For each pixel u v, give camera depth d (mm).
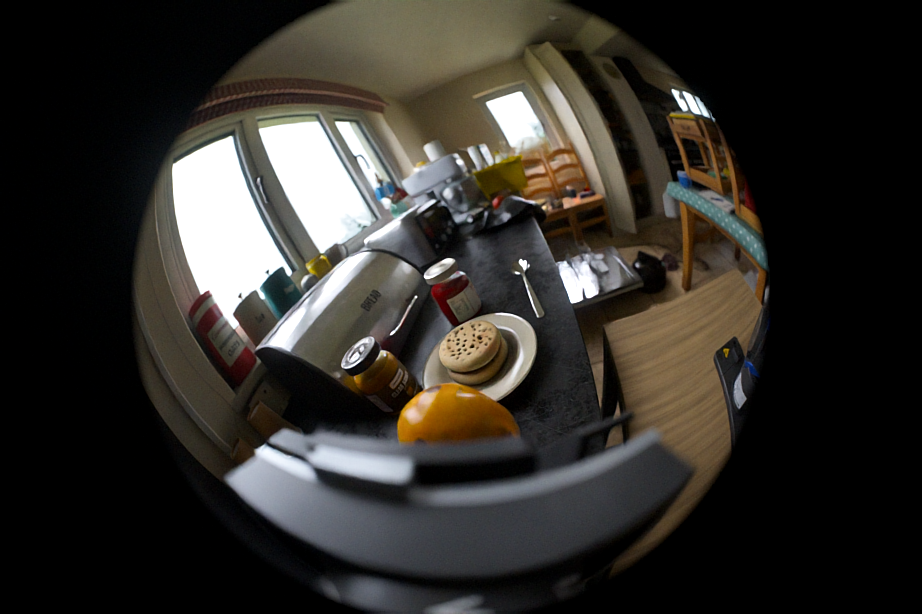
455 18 460
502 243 637
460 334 320
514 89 1729
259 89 254
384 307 445
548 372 245
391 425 289
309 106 756
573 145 1848
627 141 1389
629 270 1234
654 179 1363
